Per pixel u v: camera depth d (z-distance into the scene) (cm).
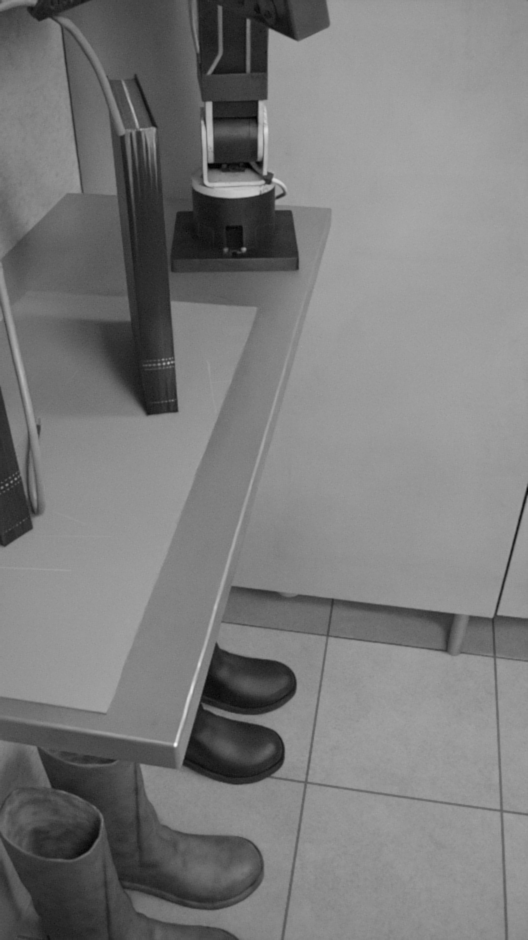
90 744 47.1
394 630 168.7
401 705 154.5
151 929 114.6
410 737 149.1
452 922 123.6
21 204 99.2
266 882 128.6
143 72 105.6
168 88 106.4
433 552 147.7
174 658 50.5
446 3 95.0
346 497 143.4
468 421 129.8
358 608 173.4
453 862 130.9
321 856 131.9
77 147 113.3
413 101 102.4
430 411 129.8
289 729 150.5
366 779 142.6
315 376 129.5
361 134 105.9
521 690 157.0
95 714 47.4
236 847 127.7
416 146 105.7
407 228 112.5
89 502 61.5
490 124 102.4
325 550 151.9
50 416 70.1
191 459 65.5
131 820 115.6
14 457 55.0
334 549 151.3
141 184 58.0
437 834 134.7
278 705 152.6
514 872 129.5
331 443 136.9
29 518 58.4
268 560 155.9
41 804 103.6
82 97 108.9
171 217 104.8
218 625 54.7
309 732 150.0
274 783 142.1
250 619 171.1
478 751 146.8
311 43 100.2
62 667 49.7
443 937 121.9
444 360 123.9
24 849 106.0
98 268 93.2
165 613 53.3
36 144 101.3
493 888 127.6
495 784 141.6
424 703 154.8
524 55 96.9
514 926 123.0
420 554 148.5
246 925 123.4
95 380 74.5
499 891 127.2
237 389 73.8
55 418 69.9
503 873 129.4
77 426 69.0
